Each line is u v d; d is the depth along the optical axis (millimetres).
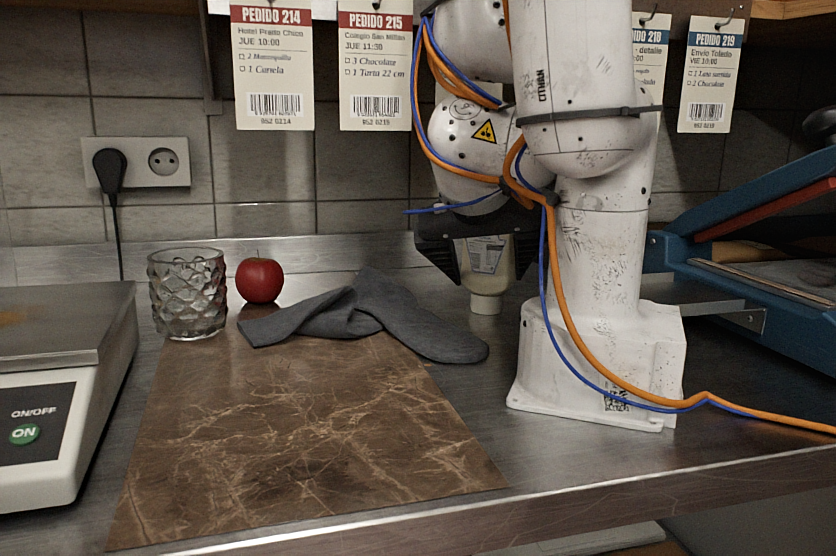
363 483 428
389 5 638
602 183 506
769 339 668
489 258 767
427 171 997
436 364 632
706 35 746
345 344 677
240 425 503
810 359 621
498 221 652
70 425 414
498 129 538
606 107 398
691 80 756
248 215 938
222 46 870
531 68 409
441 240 690
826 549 695
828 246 1110
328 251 967
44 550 361
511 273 771
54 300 569
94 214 878
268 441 479
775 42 1039
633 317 534
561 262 531
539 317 547
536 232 676
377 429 500
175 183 859
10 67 807
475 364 634
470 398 559
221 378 588
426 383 585
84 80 834
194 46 860
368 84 652
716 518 858
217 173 910
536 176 546
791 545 740
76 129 846
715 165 1146
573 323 500
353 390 568
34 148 838
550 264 549
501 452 472
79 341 473
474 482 431
